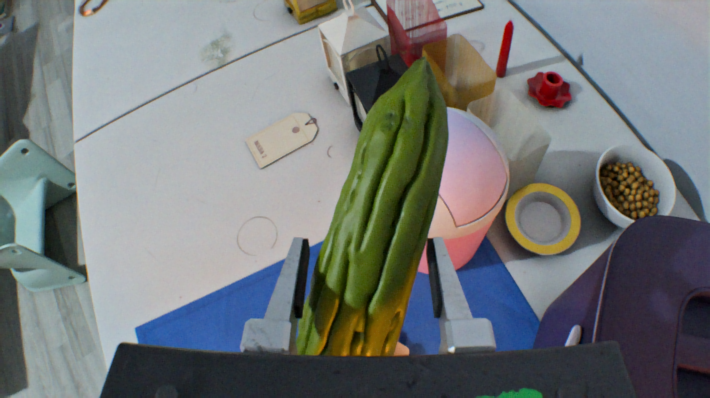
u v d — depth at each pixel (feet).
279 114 1.970
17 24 7.177
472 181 1.095
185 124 2.008
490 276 1.534
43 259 3.701
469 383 0.328
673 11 1.343
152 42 2.341
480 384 0.326
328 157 1.836
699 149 1.512
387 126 0.468
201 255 1.687
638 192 1.503
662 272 0.798
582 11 1.839
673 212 1.558
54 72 6.136
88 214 1.836
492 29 2.099
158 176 1.886
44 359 3.944
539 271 1.524
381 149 0.463
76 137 2.072
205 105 2.049
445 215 1.119
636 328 0.756
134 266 1.692
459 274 1.551
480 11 2.170
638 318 0.765
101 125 2.091
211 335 1.531
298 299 0.454
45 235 4.680
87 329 4.080
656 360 0.717
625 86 1.803
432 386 0.327
